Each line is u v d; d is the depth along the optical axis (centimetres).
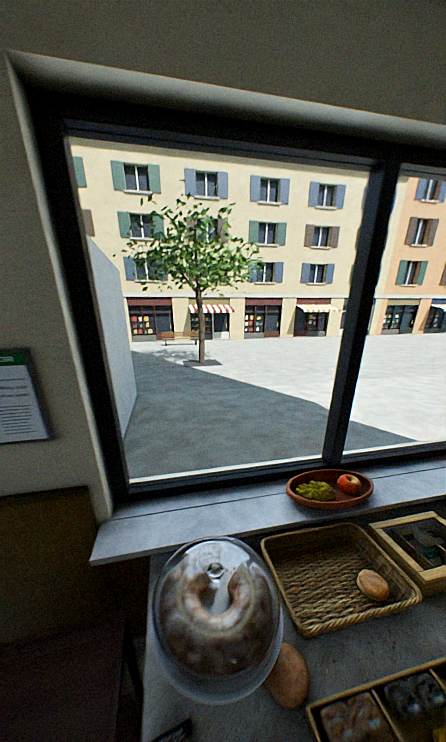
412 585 58.9
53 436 63.4
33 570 76.6
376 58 50.3
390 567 64.7
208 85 46.8
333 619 57.1
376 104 53.1
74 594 83.6
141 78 45.2
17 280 51.1
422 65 52.3
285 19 45.5
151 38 42.9
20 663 58.5
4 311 52.5
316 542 75.7
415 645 52.9
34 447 64.1
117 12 41.1
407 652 51.8
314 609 59.3
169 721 43.3
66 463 67.5
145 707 44.9
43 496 67.0
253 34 45.4
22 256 49.8
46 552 75.2
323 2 45.8
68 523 73.1
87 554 78.7
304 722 43.0
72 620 87.8
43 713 51.0
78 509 72.1
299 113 53.4
